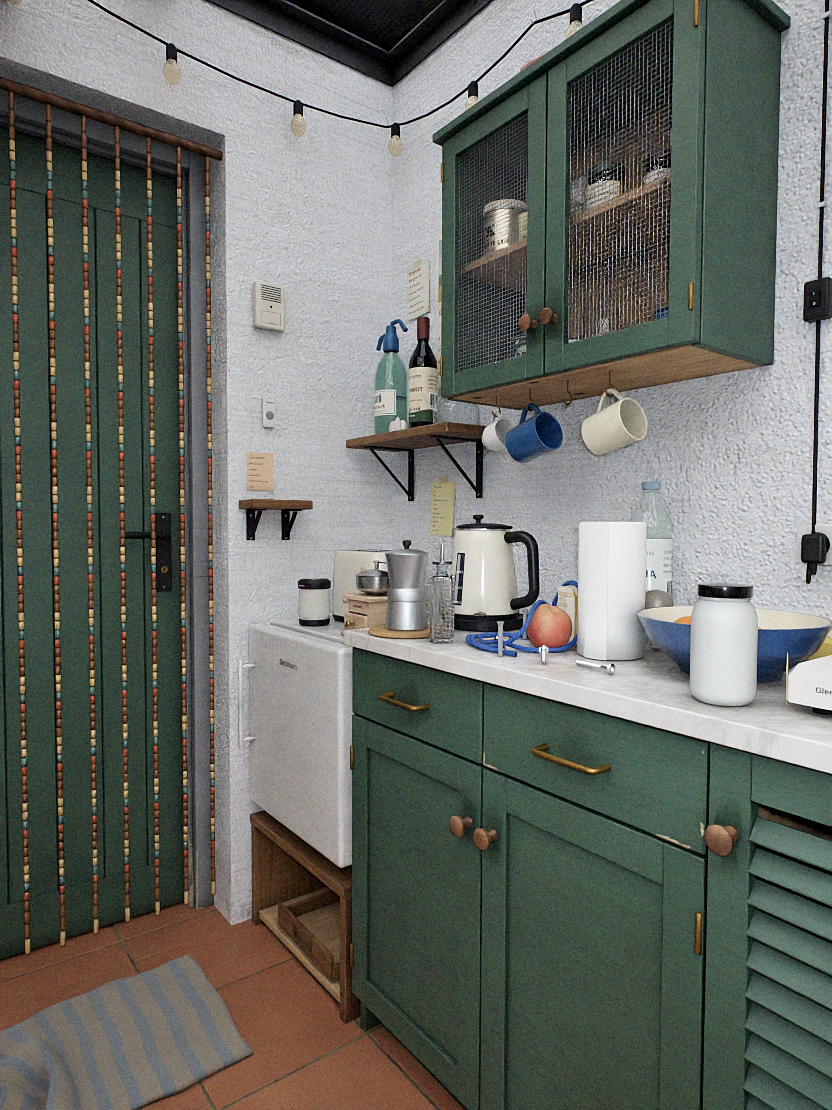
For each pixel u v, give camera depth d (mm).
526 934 1082
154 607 1763
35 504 1734
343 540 2057
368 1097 1323
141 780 1912
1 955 1721
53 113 1678
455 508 1916
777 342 1217
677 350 1122
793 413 1198
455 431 1671
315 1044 1457
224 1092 1333
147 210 1723
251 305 1861
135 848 1908
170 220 1905
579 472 1570
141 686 1903
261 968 1706
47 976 1673
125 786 1736
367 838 1434
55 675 1776
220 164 1835
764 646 925
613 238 1355
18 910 1740
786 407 1206
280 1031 1494
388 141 2103
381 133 2087
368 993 1437
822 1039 747
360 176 2049
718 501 1309
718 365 1226
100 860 1855
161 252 1895
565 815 1004
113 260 1823
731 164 1115
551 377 1331
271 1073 1380
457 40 1867
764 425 1237
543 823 1038
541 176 1309
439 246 1936
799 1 1175
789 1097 769
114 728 1865
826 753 708
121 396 1698
